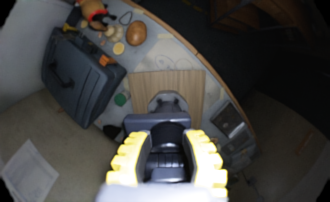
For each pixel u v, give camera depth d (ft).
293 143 1.260
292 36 1.665
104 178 1.099
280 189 0.814
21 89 0.421
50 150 0.700
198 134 0.303
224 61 3.840
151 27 1.053
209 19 3.072
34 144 0.500
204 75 1.242
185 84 1.296
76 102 0.892
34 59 0.509
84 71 0.761
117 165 0.187
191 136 0.299
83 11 0.567
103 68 0.829
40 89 0.893
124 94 1.242
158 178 0.451
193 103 1.399
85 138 1.344
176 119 0.808
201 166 0.181
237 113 1.496
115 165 0.187
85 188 0.764
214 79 1.303
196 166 0.187
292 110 1.746
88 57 0.745
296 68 2.060
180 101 1.229
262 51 3.399
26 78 0.476
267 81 3.888
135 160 0.211
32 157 0.373
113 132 1.604
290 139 1.435
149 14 0.977
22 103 0.498
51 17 0.390
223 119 1.543
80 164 0.974
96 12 0.634
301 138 1.026
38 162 0.425
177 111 1.054
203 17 3.119
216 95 1.394
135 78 1.272
